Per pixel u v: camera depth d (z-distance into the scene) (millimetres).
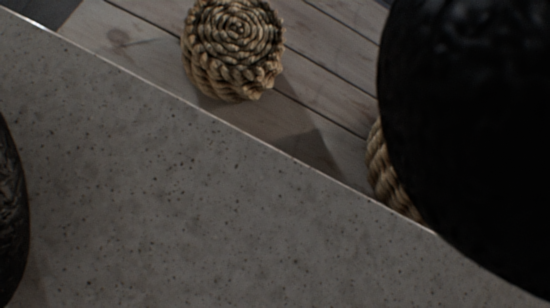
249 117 287
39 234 112
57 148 121
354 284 140
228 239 131
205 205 131
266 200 138
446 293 152
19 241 76
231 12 235
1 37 122
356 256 143
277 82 302
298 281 134
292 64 310
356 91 323
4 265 71
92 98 128
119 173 125
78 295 111
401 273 147
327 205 145
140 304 117
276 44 242
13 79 121
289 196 141
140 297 117
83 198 120
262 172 141
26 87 122
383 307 141
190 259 125
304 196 143
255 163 141
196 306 122
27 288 106
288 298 132
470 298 155
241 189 137
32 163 117
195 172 133
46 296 108
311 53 319
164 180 129
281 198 140
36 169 117
